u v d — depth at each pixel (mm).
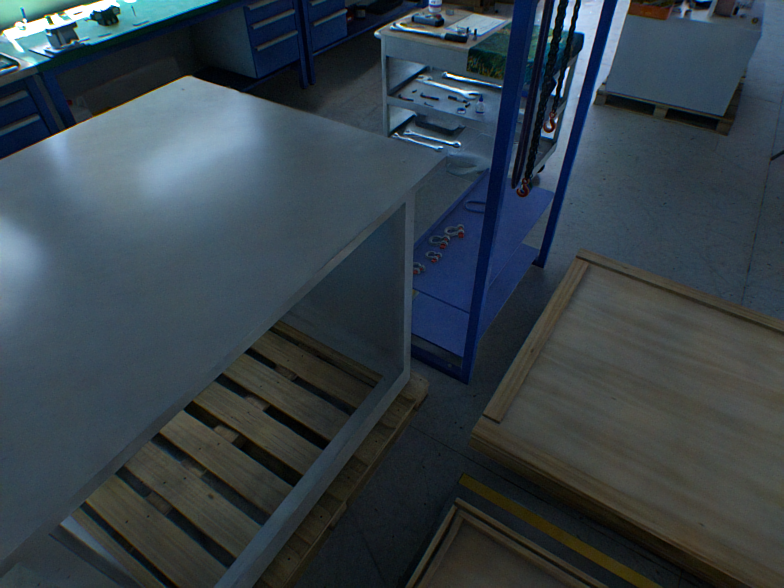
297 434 1820
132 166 1290
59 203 1177
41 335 889
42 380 821
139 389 808
